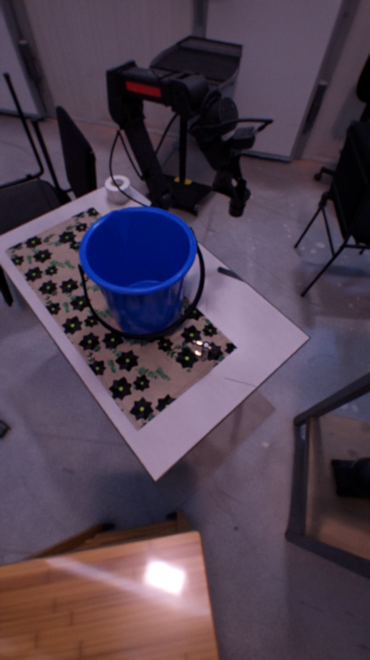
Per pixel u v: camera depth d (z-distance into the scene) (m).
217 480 1.331
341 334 1.715
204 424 0.732
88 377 0.783
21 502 1.270
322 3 1.665
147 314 0.705
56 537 1.213
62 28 2.189
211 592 1.141
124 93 0.729
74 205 1.111
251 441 1.416
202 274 0.756
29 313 1.735
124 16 2.045
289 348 0.839
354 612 1.121
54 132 2.679
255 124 2.300
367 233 1.451
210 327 0.865
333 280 1.910
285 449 1.402
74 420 1.444
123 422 0.729
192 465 1.354
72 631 0.475
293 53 1.894
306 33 1.798
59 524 1.235
